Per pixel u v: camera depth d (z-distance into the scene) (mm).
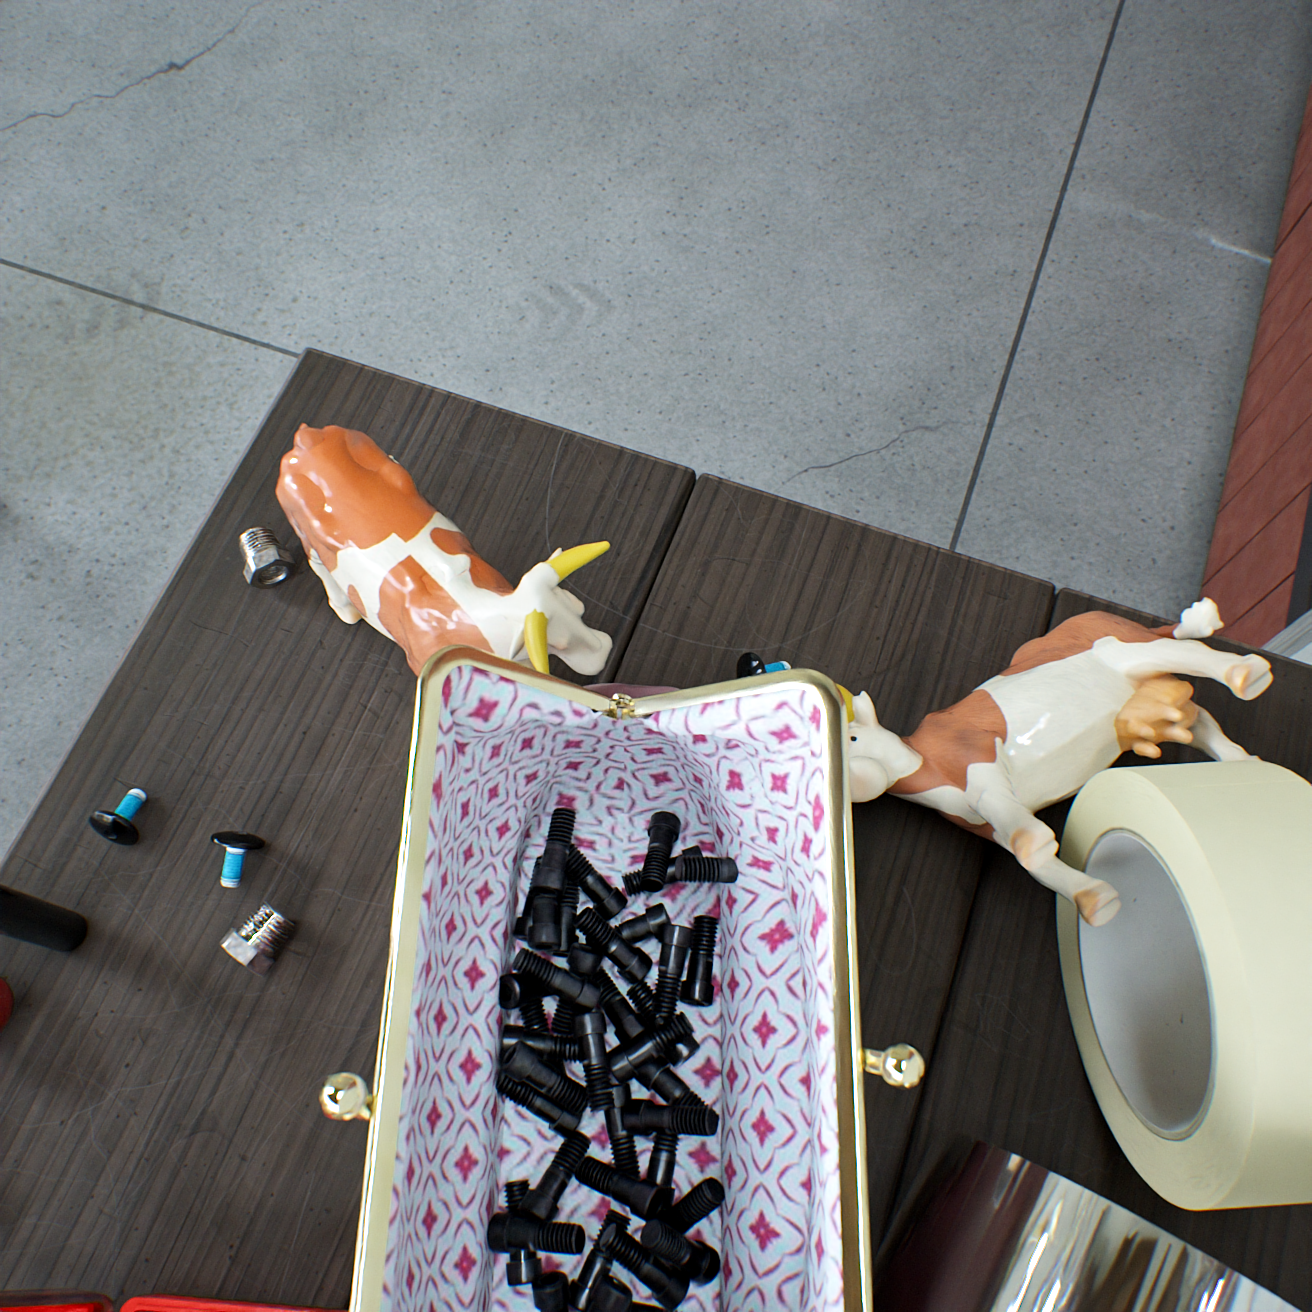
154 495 1445
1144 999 341
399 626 337
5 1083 353
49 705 1339
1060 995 360
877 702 397
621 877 373
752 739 303
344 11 1767
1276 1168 260
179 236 1602
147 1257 334
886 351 1516
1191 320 1530
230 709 399
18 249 1596
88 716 399
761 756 312
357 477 343
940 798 351
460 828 316
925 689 399
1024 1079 350
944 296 1549
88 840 382
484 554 421
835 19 1749
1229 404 1479
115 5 1777
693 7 1762
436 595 327
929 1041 355
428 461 436
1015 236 1587
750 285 1559
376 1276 226
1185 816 277
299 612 412
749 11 1757
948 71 1706
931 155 1644
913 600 412
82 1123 348
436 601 326
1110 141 1650
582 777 371
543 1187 327
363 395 447
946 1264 253
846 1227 239
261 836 381
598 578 416
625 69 1714
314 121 1681
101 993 363
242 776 389
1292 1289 328
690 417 1480
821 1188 280
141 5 1776
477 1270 309
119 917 372
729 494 429
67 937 358
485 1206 320
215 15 1766
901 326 1531
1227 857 267
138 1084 352
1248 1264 331
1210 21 1739
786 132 1663
